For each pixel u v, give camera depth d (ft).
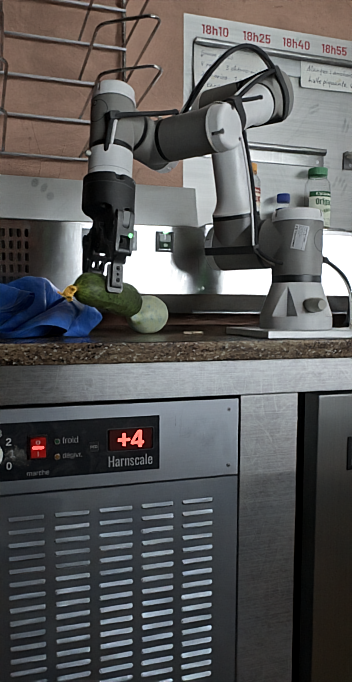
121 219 2.459
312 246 3.226
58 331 3.352
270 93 3.010
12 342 2.629
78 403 5.170
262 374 3.020
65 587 2.780
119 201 2.573
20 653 2.740
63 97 5.110
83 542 2.789
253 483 3.048
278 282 3.295
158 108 5.373
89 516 2.787
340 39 5.875
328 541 3.212
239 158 3.370
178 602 2.966
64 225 3.697
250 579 3.089
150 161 2.909
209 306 4.143
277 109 3.095
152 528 2.888
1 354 2.525
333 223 6.019
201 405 2.917
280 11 5.660
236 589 3.079
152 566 2.899
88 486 2.774
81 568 2.796
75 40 5.102
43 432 2.685
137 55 5.276
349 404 3.181
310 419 3.204
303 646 3.327
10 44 4.944
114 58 5.216
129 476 2.832
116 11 5.188
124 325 5.201
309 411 3.212
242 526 3.049
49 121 5.090
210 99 3.290
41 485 2.706
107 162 2.596
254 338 3.075
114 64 5.220
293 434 3.098
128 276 3.849
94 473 2.774
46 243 3.673
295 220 3.208
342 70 5.872
